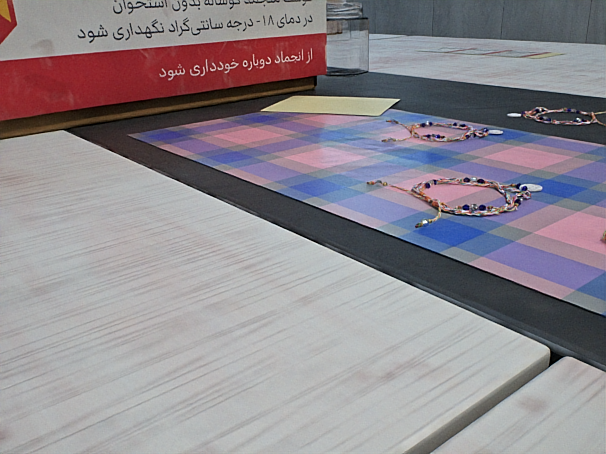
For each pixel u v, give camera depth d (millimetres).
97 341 222
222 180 408
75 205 368
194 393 191
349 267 275
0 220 347
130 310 243
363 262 284
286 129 550
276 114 619
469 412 183
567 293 244
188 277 270
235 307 243
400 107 640
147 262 286
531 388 189
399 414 179
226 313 238
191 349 215
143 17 588
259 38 681
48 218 347
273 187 388
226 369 203
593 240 294
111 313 241
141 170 437
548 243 292
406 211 339
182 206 361
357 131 534
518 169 410
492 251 285
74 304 249
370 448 166
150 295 255
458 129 530
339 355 209
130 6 577
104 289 261
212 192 387
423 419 177
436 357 206
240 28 662
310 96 714
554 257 277
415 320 229
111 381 198
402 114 600
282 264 280
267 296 251
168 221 337
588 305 235
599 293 243
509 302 240
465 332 220
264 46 688
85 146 513
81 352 215
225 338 221
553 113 588
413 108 633
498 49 1179
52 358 212
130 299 252
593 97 664
